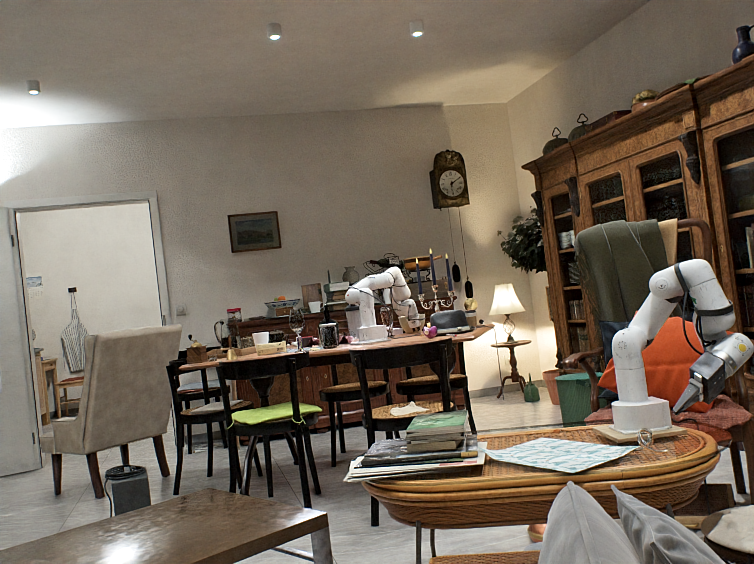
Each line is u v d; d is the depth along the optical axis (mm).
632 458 1841
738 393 2655
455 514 1826
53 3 3669
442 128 6559
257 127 6138
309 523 1812
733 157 3743
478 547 2712
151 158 5906
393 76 5542
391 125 6439
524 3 4413
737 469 2942
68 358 9269
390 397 4618
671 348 2651
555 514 1011
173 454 5464
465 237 6551
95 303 9428
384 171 6397
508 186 6688
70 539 1890
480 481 1778
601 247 3110
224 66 4878
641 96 4226
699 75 4267
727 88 3448
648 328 2106
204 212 5986
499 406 5858
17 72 4538
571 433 2215
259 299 6056
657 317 2095
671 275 1948
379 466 1931
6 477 5347
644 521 933
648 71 4712
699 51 4245
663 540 858
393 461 1934
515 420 5168
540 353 6627
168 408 4690
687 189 3789
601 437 2115
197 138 6008
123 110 5576
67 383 8749
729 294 3600
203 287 5948
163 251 5885
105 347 4168
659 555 830
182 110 5761
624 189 4318
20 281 5592
